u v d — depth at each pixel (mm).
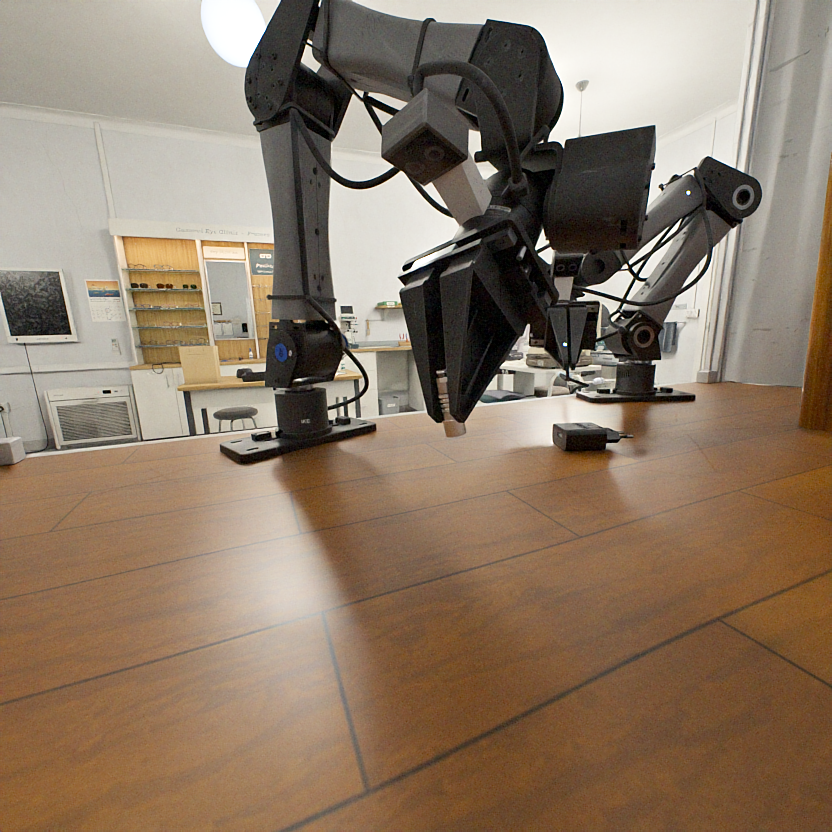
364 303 4735
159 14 2450
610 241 276
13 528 286
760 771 117
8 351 3652
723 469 360
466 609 188
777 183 808
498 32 269
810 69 743
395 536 258
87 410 3828
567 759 121
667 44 2843
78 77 3008
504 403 737
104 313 3848
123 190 3731
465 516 283
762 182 834
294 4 347
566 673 152
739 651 159
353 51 334
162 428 3835
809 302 782
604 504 296
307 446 469
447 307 248
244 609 193
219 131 3842
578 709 137
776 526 257
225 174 3995
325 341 460
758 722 131
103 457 456
